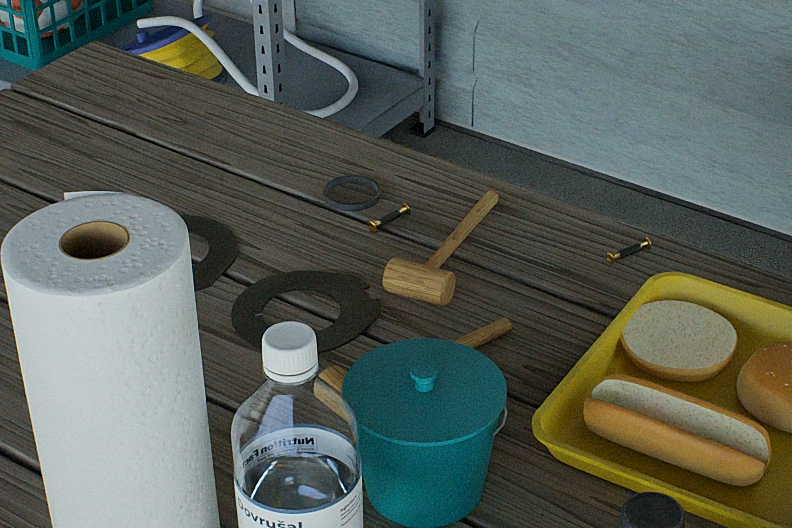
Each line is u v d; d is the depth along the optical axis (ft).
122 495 3.315
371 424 3.582
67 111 5.582
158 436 3.265
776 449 3.957
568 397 4.055
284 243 4.802
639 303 4.363
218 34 10.768
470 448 3.602
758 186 9.175
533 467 3.929
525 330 4.412
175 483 3.363
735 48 8.815
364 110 9.821
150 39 10.040
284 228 4.873
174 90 5.657
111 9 11.078
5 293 4.598
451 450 3.572
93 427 3.202
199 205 4.994
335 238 4.822
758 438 3.840
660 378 4.207
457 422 3.581
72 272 3.072
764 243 9.204
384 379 3.712
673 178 9.518
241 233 4.853
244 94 5.623
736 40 8.805
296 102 9.921
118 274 3.063
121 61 5.860
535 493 3.849
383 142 5.318
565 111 9.806
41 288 3.028
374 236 4.829
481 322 4.447
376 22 10.355
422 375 3.643
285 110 5.518
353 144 5.309
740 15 8.689
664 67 9.163
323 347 4.346
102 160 5.242
